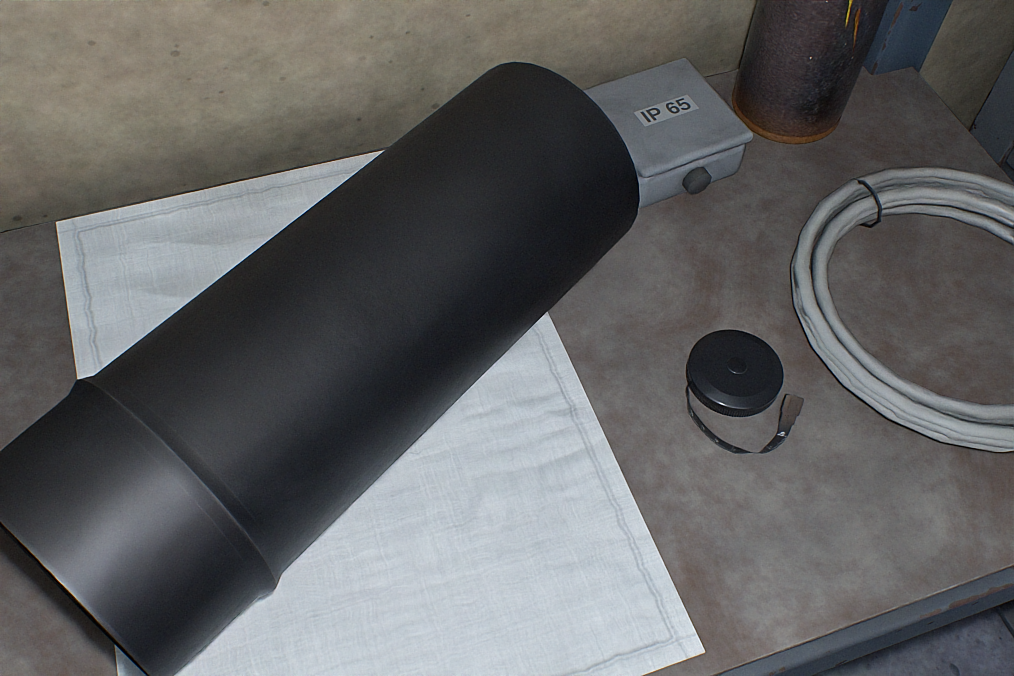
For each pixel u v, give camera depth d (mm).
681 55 730
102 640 463
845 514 513
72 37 554
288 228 467
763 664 473
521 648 467
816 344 552
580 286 592
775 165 656
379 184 469
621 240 614
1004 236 619
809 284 566
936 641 705
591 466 523
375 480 464
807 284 565
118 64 578
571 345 568
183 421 391
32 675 453
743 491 519
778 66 622
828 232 590
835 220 595
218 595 397
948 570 497
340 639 466
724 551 499
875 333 580
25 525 364
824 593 488
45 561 360
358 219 454
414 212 457
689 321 580
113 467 379
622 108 627
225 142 650
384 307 435
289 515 412
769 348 559
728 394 538
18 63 556
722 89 697
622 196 521
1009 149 808
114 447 382
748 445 534
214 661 458
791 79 624
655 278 598
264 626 469
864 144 670
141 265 589
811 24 589
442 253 453
